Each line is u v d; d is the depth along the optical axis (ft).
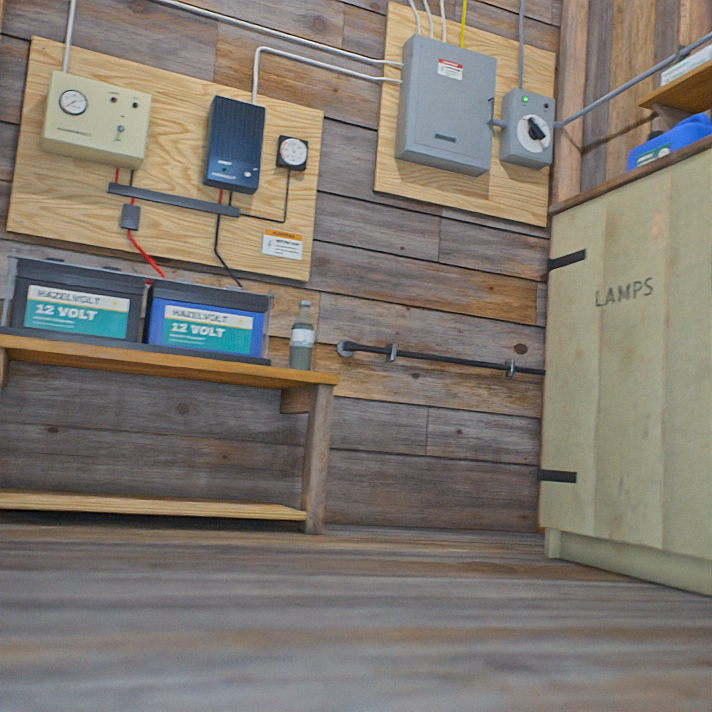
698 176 5.121
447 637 3.057
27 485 6.736
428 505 8.181
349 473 7.886
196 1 7.731
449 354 8.447
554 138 9.285
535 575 5.077
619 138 8.600
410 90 8.181
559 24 9.458
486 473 8.500
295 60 8.095
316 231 7.991
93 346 5.919
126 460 7.072
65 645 2.524
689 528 4.829
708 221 4.992
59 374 6.931
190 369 6.299
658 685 2.621
